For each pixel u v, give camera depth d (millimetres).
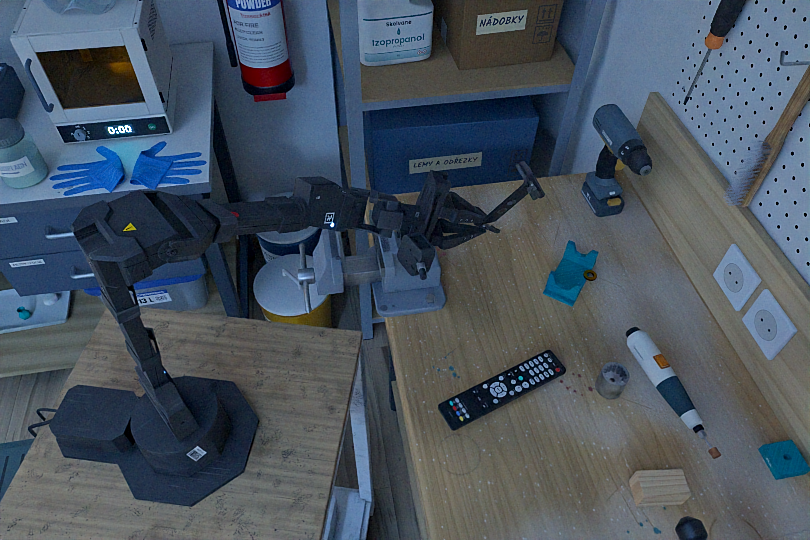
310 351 1066
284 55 1691
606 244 1245
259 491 908
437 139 1606
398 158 1635
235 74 1863
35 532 866
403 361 1059
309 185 793
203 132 1490
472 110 1616
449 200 906
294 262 1971
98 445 919
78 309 1992
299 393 1013
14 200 1327
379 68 1502
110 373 1032
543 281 1179
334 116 2042
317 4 1746
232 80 1876
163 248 637
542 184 1359
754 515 900
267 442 958
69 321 1961
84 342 1911
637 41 1309
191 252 661
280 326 1099
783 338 951
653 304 1148
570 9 1605
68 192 1345
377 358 2113
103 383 1019
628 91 1372
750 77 961
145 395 916
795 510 905
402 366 1053
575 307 1140
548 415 998
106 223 638
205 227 679
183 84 1619
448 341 1087
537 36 1475
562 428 984
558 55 1554
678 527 707
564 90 1501
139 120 1424
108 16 1297
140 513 885
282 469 930
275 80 1718
